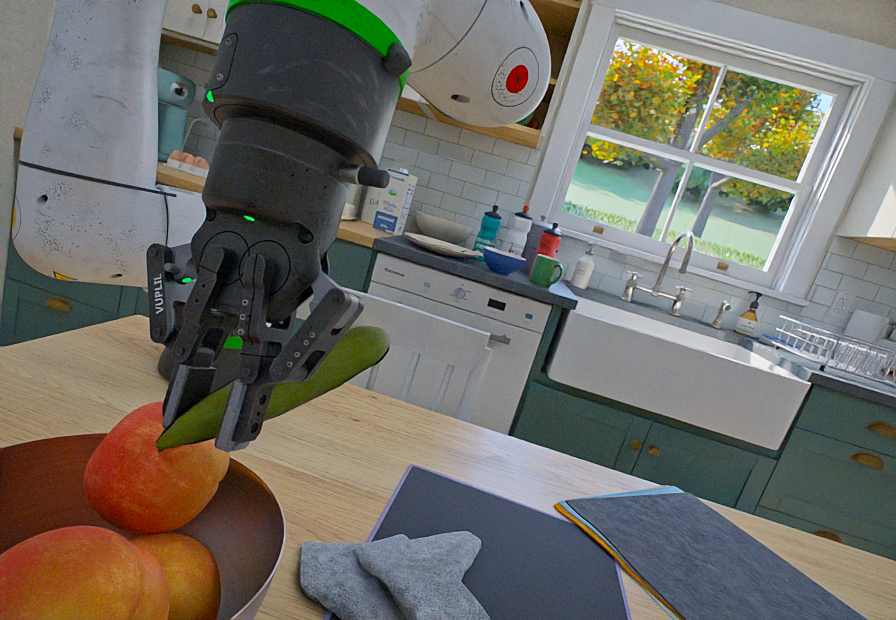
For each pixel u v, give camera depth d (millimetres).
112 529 373
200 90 2247
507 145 2129
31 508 340
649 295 2163
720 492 1662
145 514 302
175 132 2065
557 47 2037
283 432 636
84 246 539
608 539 593
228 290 279
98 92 518
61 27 509
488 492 634
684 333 2001
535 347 1646
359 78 264
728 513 779
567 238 2164
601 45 2012
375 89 273
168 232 585
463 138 2146
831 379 1527
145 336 792
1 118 1662
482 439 784
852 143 1963
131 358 709
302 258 271
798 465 1616
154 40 557
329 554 451
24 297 1843
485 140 2136
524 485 682
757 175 2084
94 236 540
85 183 524
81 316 1828
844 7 1907
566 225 2210
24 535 338
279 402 303
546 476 726
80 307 1823
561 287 1824
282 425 652
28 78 1707
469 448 741
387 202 1902
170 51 2234
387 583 410
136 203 567
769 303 2109
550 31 2003
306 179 264
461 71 353
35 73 1724
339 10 253
